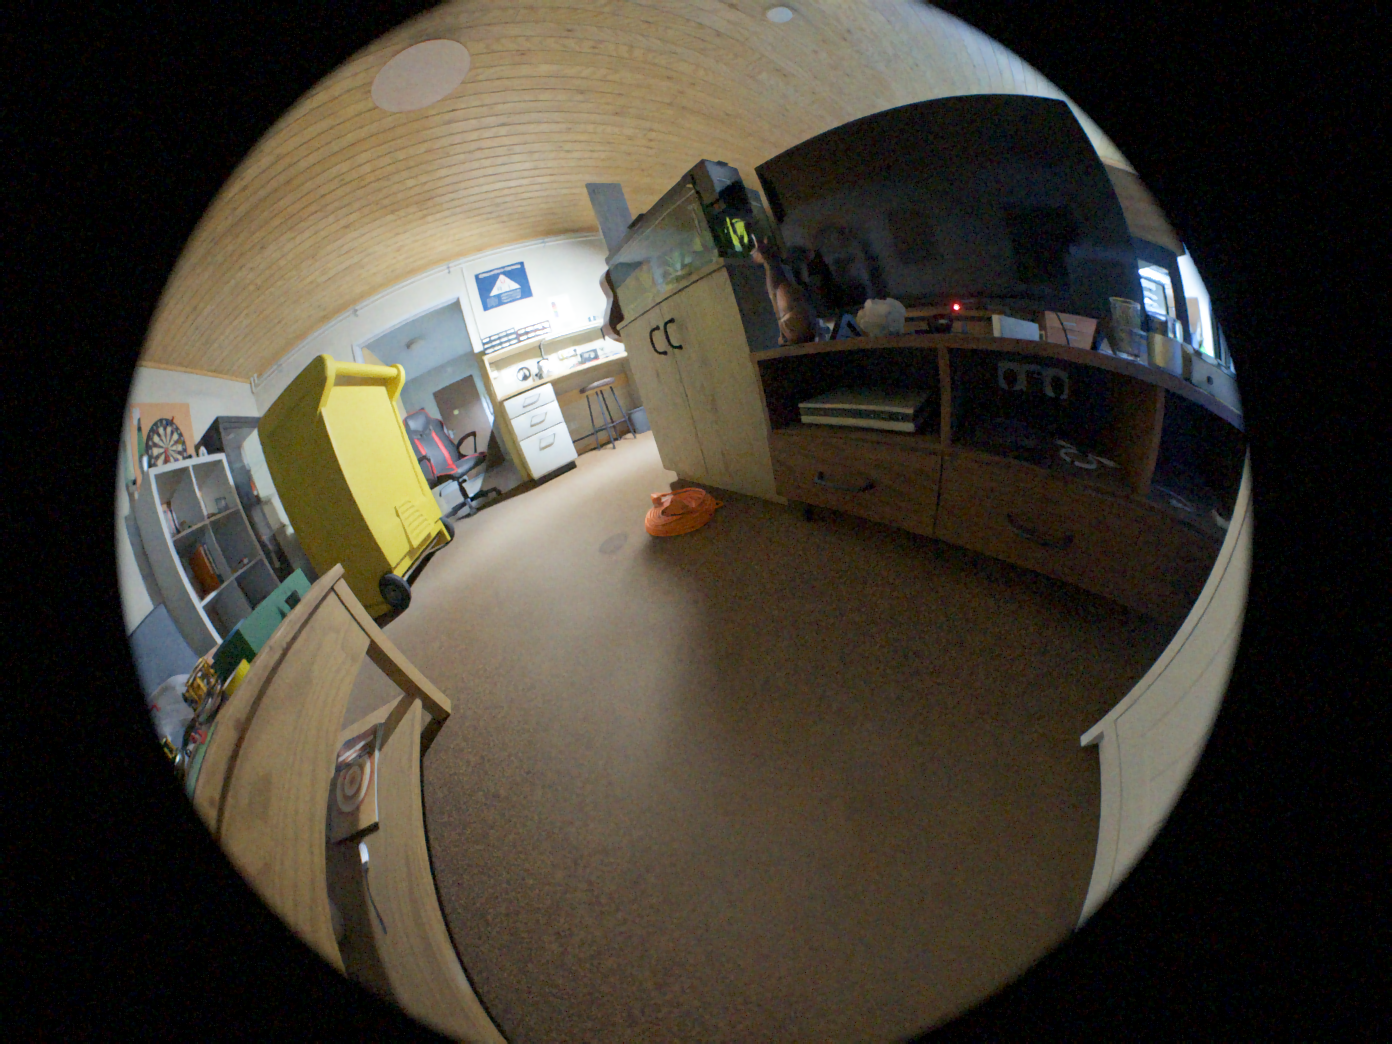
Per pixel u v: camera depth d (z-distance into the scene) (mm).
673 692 488
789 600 603
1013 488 294
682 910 156
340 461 751
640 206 1961
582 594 827
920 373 618
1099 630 164
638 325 985
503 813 291
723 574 743
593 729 445
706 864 215
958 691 292
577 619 734
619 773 363
